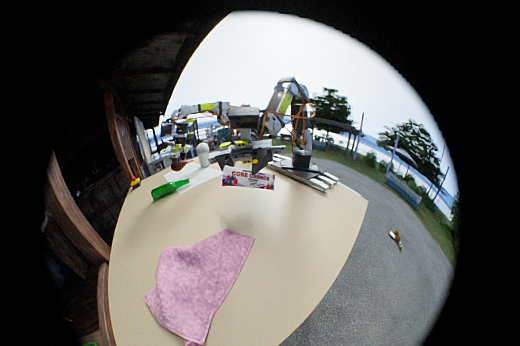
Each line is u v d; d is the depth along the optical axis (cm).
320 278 22.6
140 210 43.3
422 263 67.0
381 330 44.1
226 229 32.1
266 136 782.9
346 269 104.2
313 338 63.6
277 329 16.4
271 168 64.0
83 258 79.9
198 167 73.6
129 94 58.2
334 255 26.2
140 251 27.9
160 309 15.5
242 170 25.3
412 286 55.8
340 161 412.0
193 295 19.1
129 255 26.5
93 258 25.1
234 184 25.0
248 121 21.3
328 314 76.2
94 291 64.6
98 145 135.4
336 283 95.7
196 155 451.8
